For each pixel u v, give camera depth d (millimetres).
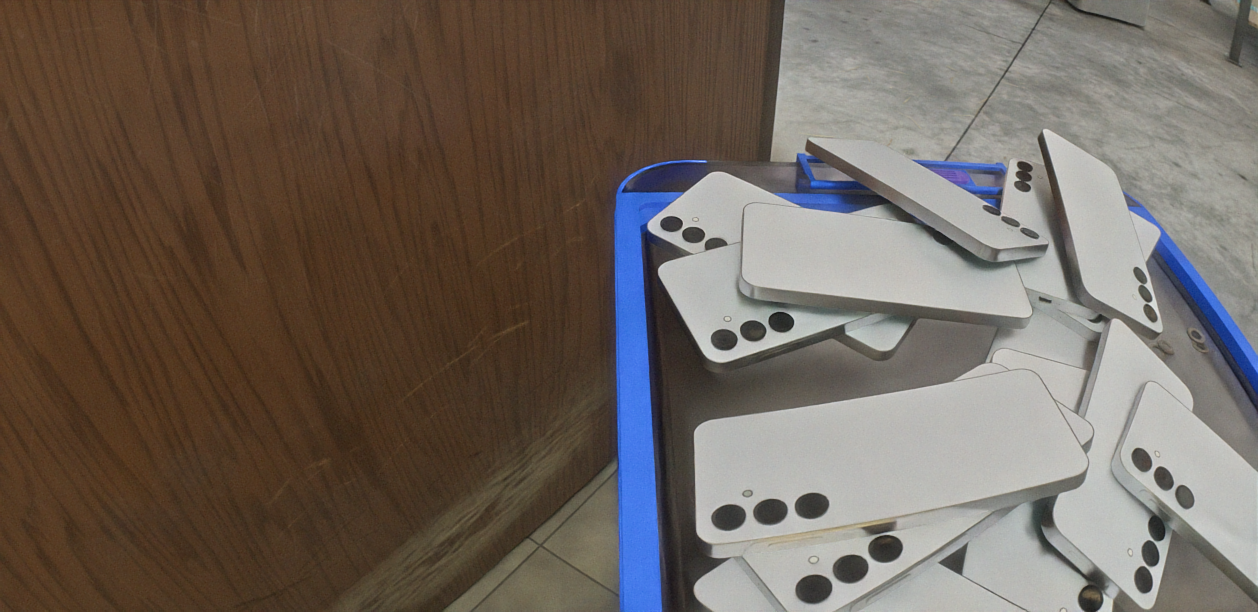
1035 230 444
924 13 2171
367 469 517
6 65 227
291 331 420
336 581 530
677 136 673
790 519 278
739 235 454
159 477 370
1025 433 285
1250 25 2160
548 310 621
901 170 478
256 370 408
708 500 297
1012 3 2408
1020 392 309
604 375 735
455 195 489
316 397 454
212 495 407
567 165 568
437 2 412
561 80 525
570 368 682
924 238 421
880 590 248
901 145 1432
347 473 501
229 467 413
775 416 336
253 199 367
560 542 749
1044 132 473
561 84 527
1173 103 1782
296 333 424
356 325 461
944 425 304
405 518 572
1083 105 1678
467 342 555
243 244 372
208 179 340
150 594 383
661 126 647
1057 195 432
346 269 438
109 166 291
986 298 380
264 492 443
